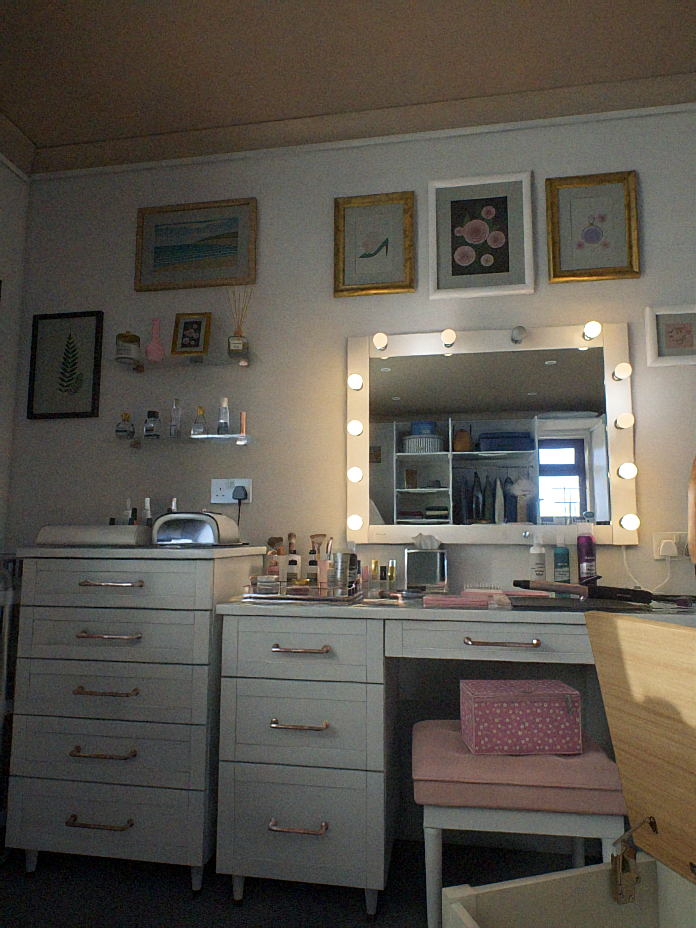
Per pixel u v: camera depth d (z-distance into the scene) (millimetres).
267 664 1478
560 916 976
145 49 1786
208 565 1553
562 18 1674
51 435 2178
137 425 2125
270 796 1444
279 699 1467
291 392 2043
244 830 1445
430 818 1221
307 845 1417
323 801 1422
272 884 1571
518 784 1188
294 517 1991
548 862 1683
